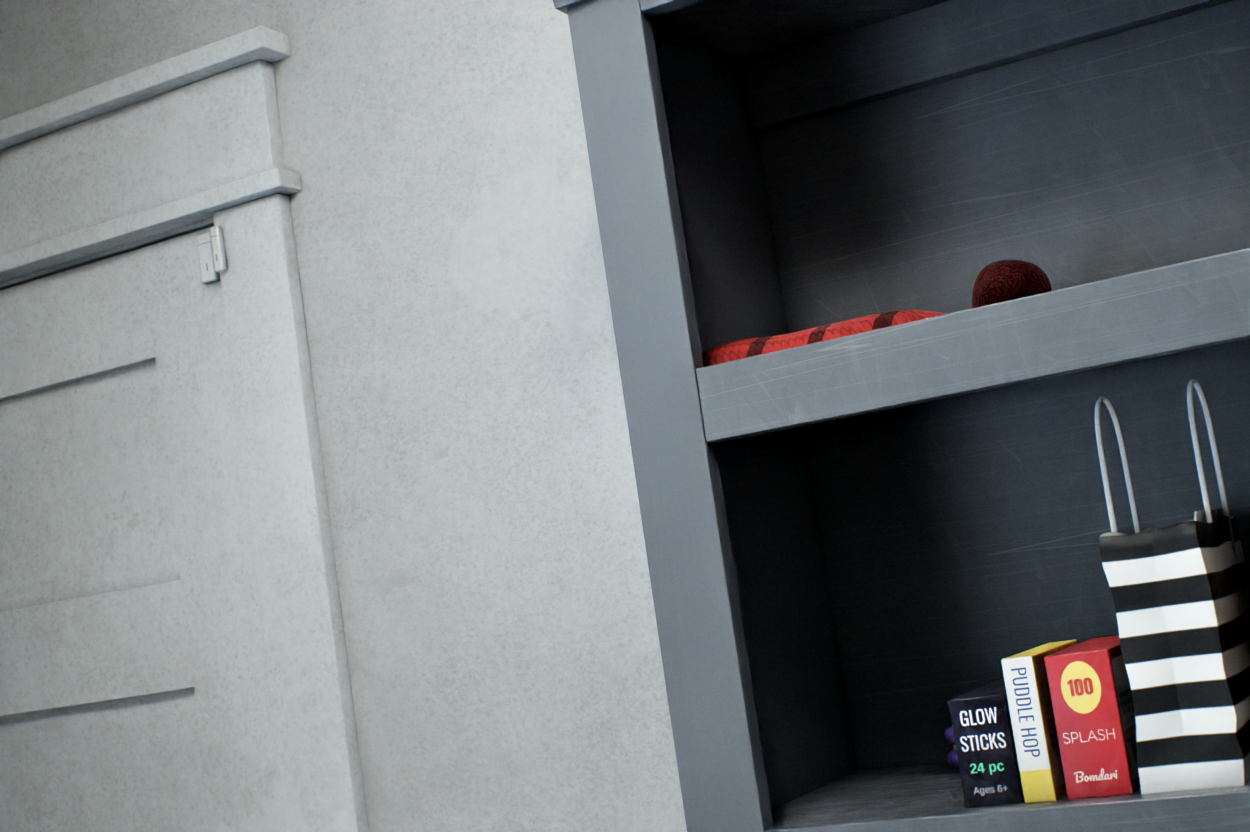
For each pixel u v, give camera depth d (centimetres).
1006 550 144.0
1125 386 140.0
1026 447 143.6
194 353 187.0
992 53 144.0
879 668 148.8
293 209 181.3
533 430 167.1
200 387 186.5
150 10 191.4
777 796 133.6
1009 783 116.3
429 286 173.1
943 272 147.3
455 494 170.9
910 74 147.2
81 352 194.6
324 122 179.8
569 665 164.4
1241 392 135.9
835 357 119.7
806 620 145.2
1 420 201.7
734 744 122.2
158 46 190.6
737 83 153.5
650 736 160.2
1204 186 137.7
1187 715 111.5
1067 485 141.9
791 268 153.7
